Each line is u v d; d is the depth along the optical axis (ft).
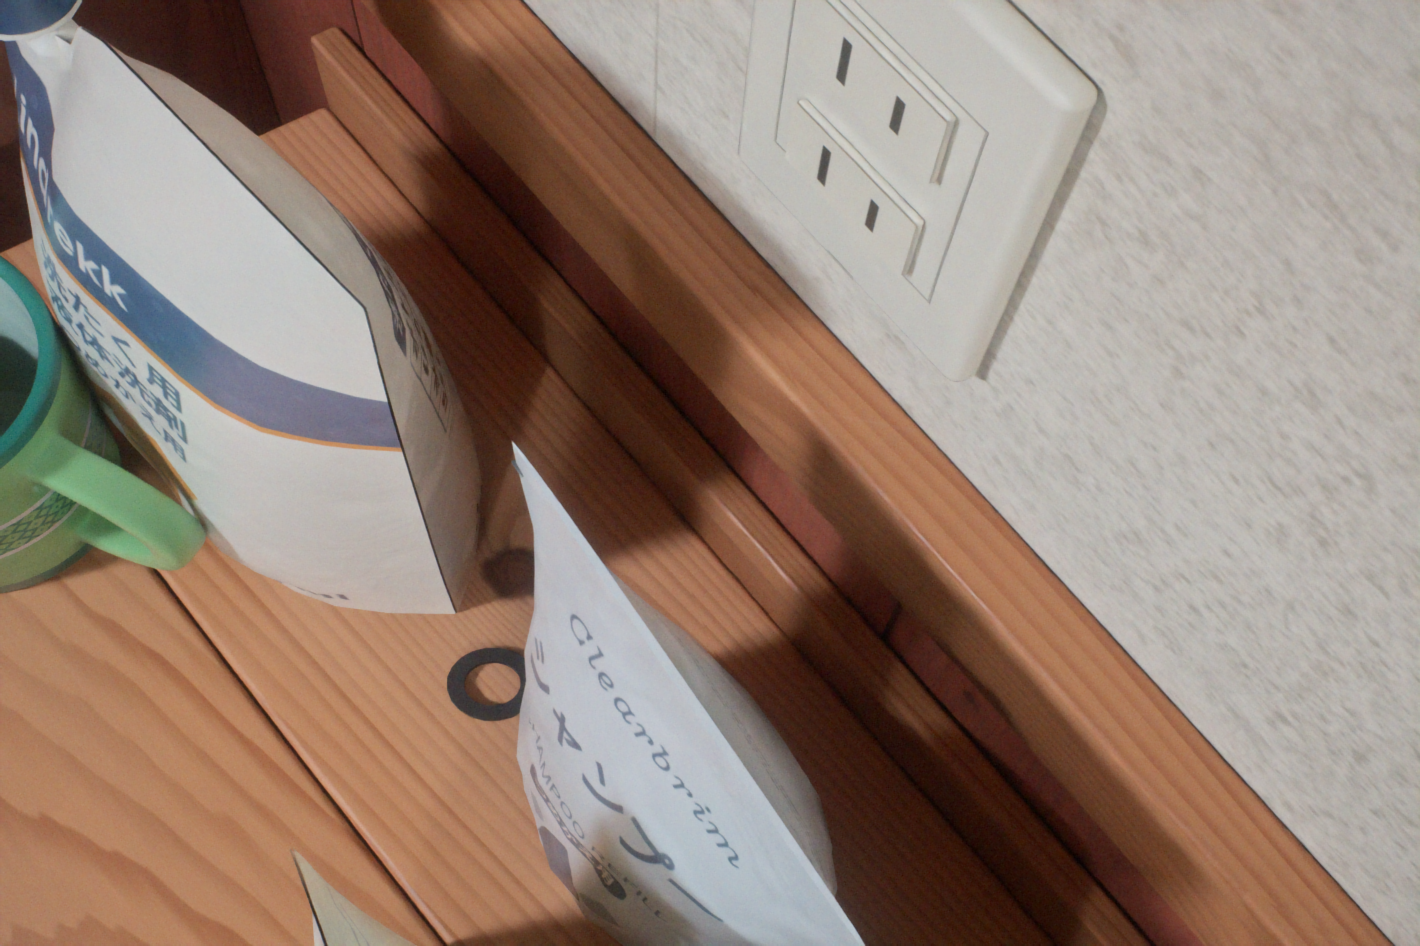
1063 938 1.902
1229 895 1.420
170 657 2.020
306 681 2.014
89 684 2.009
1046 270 1.181
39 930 1.922
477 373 2.135
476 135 1.948
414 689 2.014
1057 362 1.251
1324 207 0.903
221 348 1.466
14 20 1.437
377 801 1.973
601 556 2.066
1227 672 1.340
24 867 1.943
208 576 2.051
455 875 1.949
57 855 1.948
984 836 1.902
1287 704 1.291
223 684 2.012
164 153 1.351
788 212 1.470
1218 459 1.153
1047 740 1.545
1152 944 1.808
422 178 2.087
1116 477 1.288
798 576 1.909
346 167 2.219
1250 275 0.994
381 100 2.082
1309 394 1.021
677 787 1.390
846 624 1.893
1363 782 1.269
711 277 1.565
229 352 1.463
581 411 2.122
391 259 2.180
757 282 1.564
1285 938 1.396
